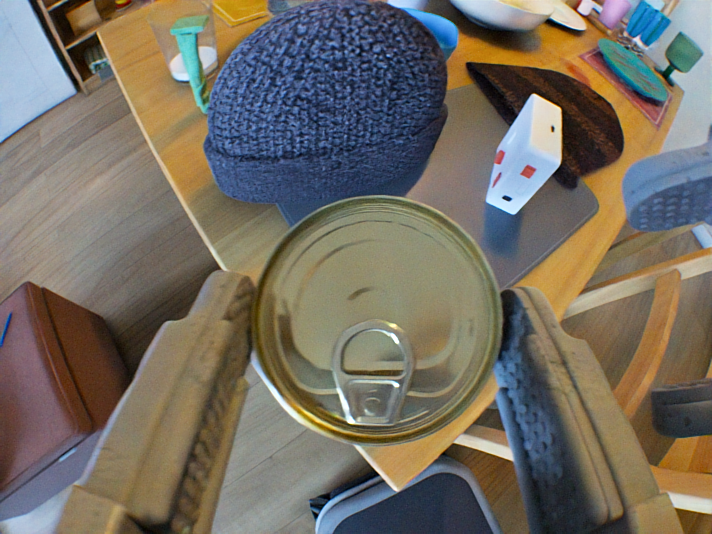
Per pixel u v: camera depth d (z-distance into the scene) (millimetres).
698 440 173
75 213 1050
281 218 291
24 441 423
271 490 799
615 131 387
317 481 825
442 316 93
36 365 492
